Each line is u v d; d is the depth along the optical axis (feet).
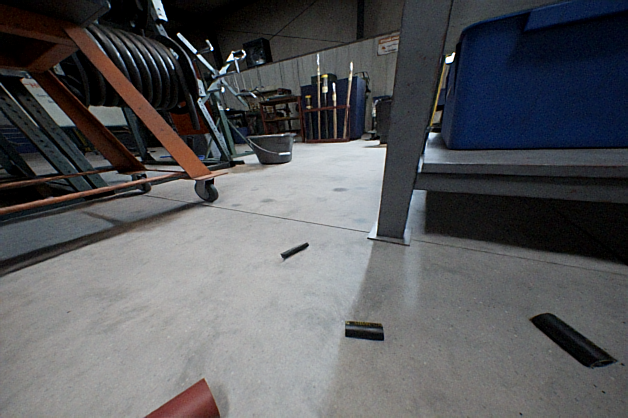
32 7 1.170
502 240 1.255
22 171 4.332
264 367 0.667
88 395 0.626
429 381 0.602
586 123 1.001
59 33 1.300
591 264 1.011
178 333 0.804
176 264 1.243
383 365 0.650
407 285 0.961
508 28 0.924
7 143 4.110
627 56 0.840
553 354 0.648
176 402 0.512
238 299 0.948
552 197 0.874
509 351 0.664
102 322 0.877
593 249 1.118
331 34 16.371
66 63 2.256
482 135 1.203
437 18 0.735
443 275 1.007
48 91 1.991
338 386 0.605
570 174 0.800
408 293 0.916
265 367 0.667
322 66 17.033
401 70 0.858
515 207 1.687
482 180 0.954
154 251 1.405
